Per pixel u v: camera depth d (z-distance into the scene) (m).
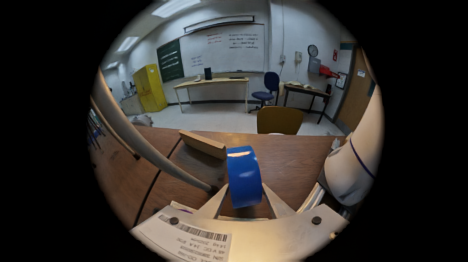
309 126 1.578
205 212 0.063
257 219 0.137
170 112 2.342
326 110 1.842
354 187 0.066
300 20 0.775
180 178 0.105
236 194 0.110
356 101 0.835
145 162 0.248
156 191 0.172
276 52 1.390
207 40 1.546
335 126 1.524
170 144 0.337
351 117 1.025
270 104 2.141
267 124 0.637
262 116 0.604
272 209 0.065
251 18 1.080
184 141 0.333
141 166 0.229
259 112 0.597
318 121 1.585
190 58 1.837
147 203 0.132
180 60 1.859
